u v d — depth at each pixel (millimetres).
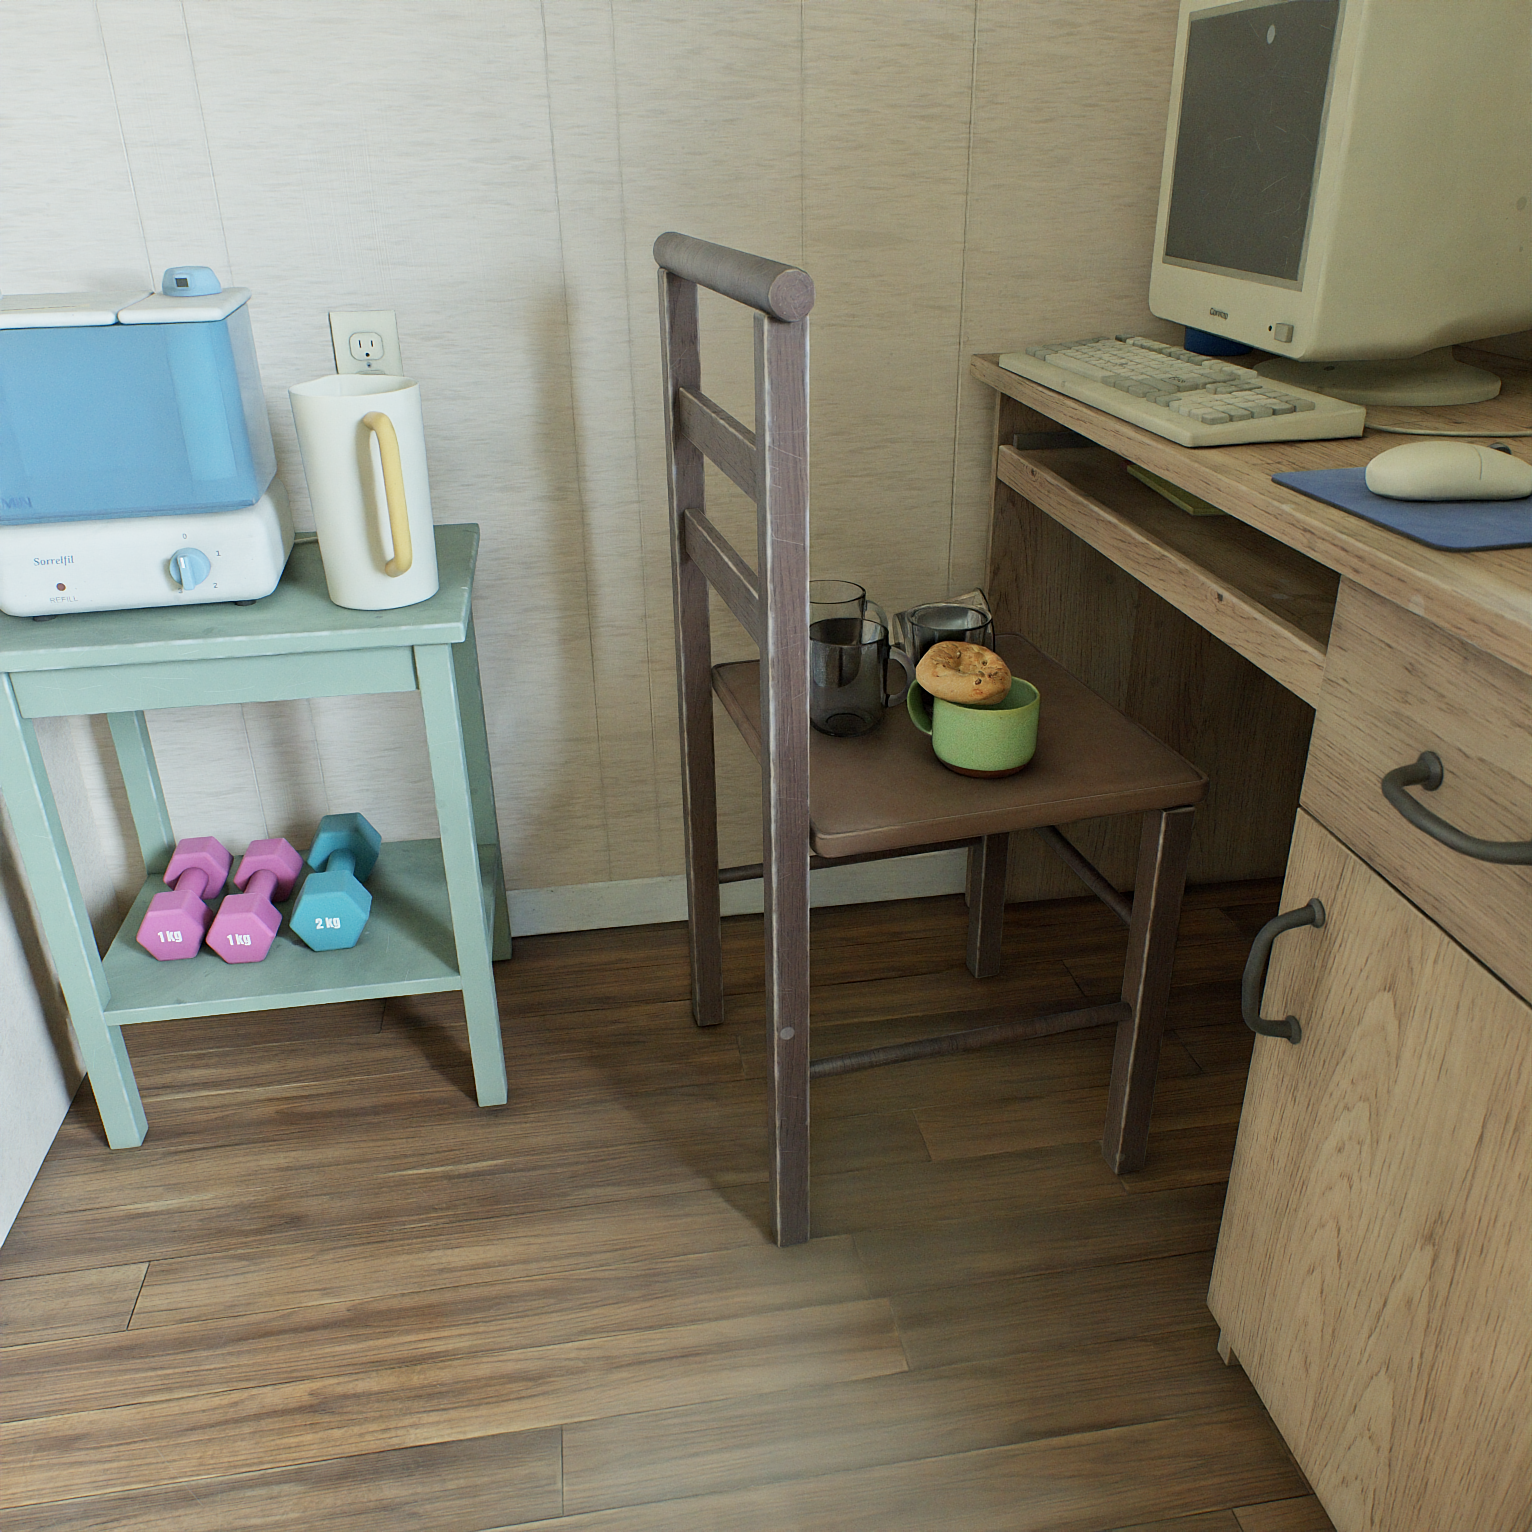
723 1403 1113
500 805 1694
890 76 1399
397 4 1299
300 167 1346
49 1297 1225
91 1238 1290
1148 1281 1226
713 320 1477
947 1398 1115
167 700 1210
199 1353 1166
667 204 1418
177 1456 1074
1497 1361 749
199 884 1483
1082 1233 1280
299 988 1366
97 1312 1208
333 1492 1044
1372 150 1030
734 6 1347
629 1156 1386
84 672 1186
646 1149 1395
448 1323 1192
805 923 1110
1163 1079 1488
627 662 1637
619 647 1627
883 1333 1176
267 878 1485
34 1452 1079
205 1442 1085
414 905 1512
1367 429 1105
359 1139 1414
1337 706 855
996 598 1630
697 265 1063
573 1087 1488
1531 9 1021
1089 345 1385
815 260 1467
